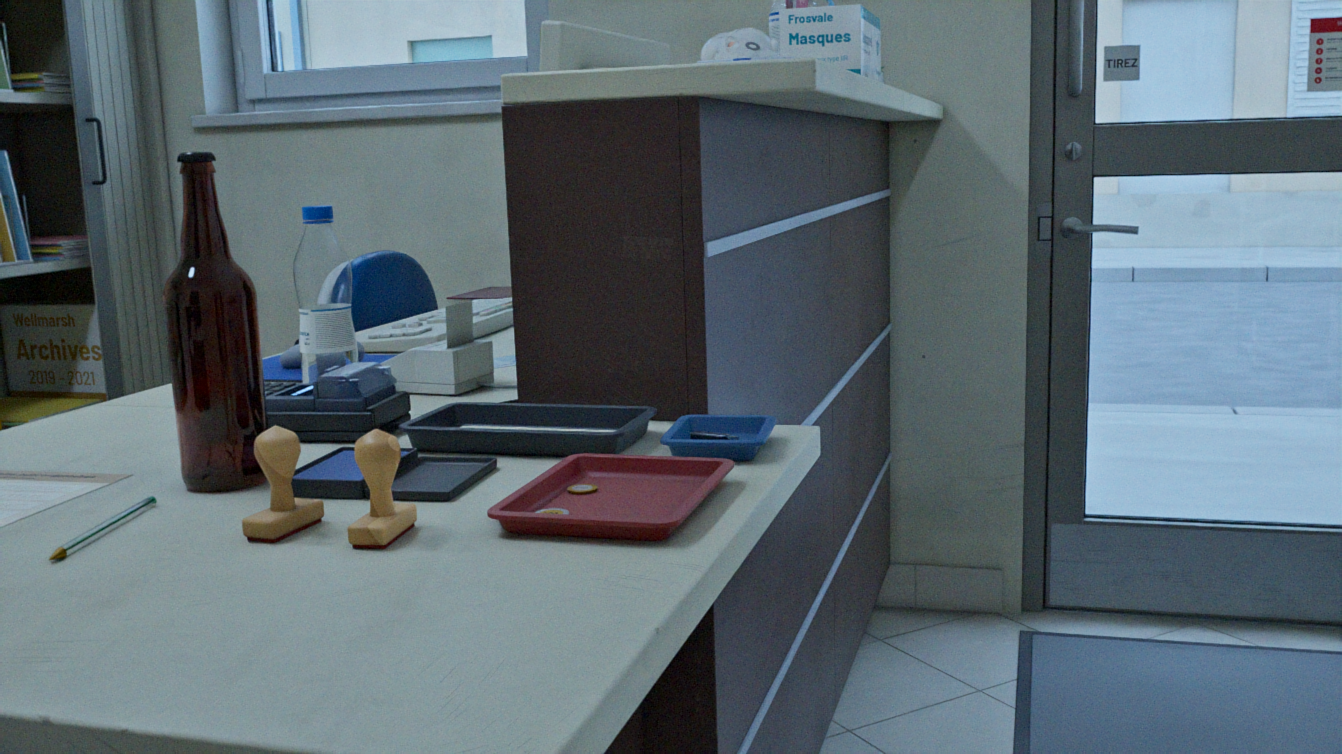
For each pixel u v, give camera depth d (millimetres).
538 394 1266
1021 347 2595
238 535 894
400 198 2919
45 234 3165
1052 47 2491
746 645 1401
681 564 800
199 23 2986
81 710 609
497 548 846
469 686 624
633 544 845
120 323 2926
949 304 2620
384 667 651
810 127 1720
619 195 1204
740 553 881
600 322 1233
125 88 2948
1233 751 2047
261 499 990
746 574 1394
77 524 934
